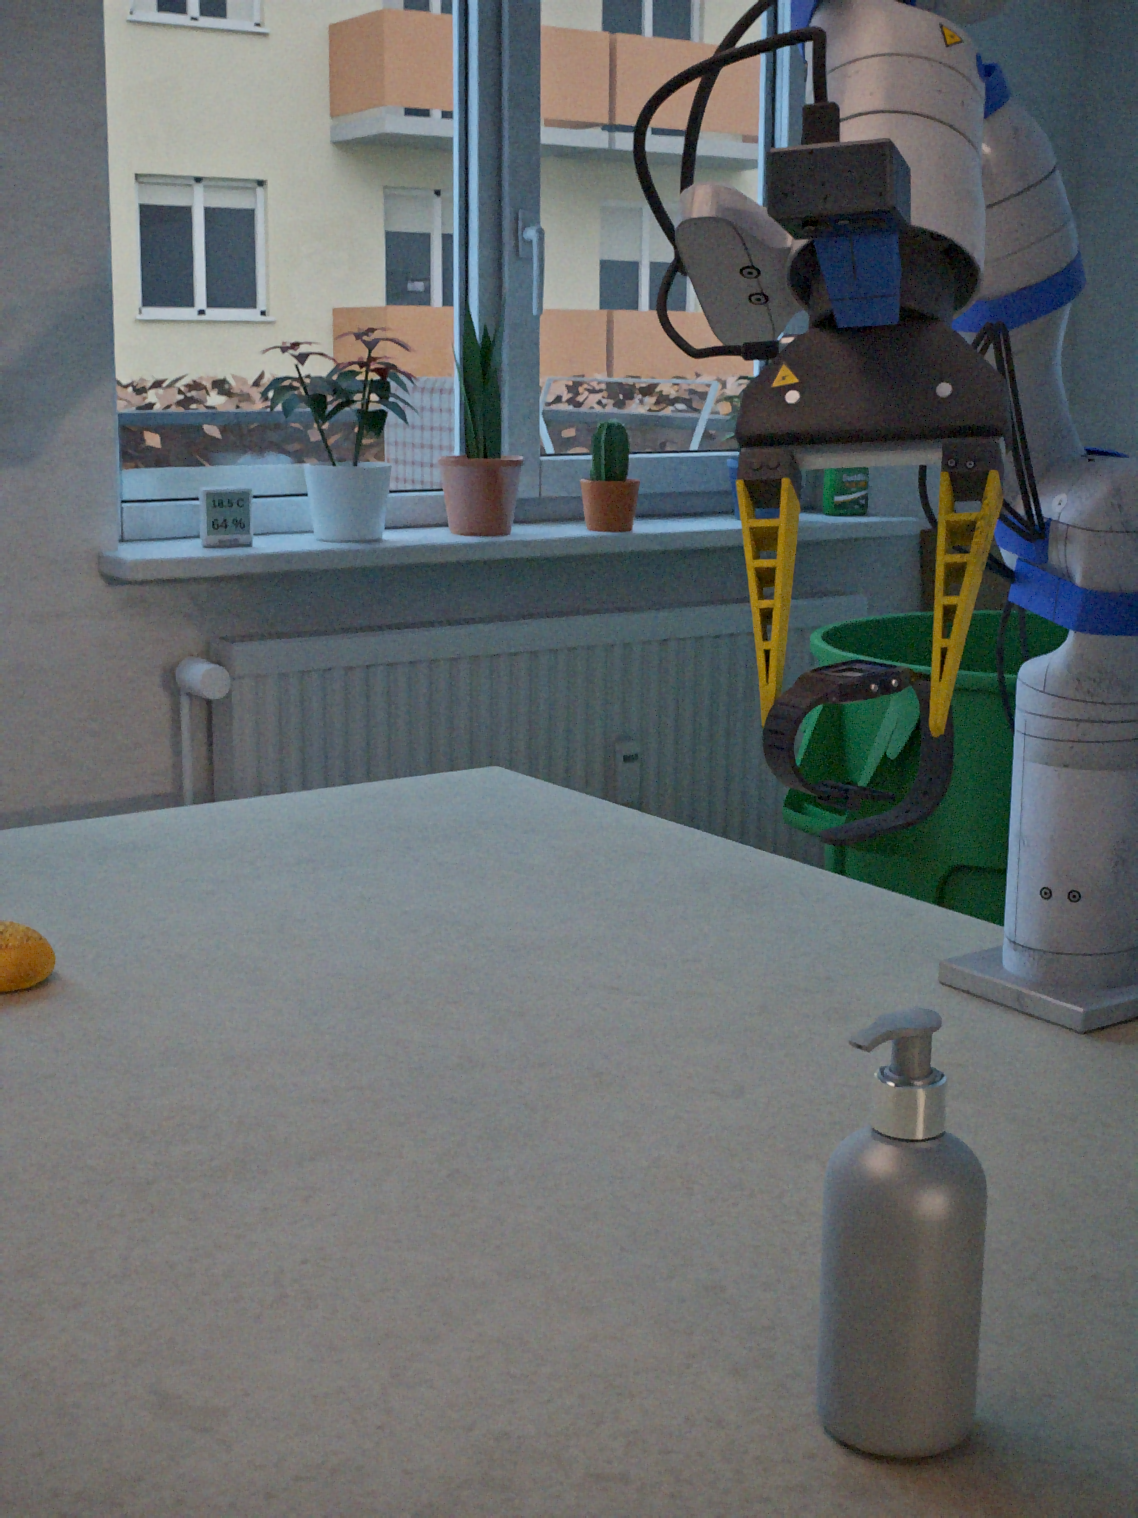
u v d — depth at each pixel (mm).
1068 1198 981
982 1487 728
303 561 2676
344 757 2773
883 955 1379
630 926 1445
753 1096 1115
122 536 2779
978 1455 749
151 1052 1178
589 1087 1127
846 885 1561
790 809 2491
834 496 3281
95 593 2645
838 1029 1227
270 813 1792
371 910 1482
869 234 688
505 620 2900
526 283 3034
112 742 2693
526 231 2994
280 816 1780
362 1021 1236
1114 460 1214
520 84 2971
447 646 2831
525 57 2968
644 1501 718
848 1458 747
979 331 1154
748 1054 1182
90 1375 804
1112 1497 721
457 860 1630
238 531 2709
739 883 1565
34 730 2631
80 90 2521
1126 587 1203
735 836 3179
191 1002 1269
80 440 2599
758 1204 973
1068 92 3442
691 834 1724
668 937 1419
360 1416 775
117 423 2747
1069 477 1220
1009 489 1243
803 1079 1142
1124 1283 890
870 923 1457
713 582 3200
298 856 1639
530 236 2988
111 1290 878
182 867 1602
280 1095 1111
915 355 724
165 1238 930
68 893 1522
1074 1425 771
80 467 2605
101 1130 1059
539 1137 1055
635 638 3007
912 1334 731
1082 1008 1218
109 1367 811
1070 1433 765
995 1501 719
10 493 2561
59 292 2551
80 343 2577
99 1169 1008
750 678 3148
